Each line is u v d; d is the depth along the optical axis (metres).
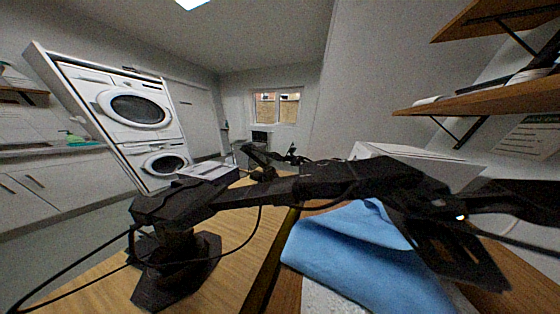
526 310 0.197
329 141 0.836
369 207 0.315
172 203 0.172
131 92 1.116
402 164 0.106
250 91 2.344
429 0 0.451
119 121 1.106
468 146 0.451
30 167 0.837
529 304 0.204
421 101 0.460
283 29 1.156
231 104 2.352
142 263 0.242
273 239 0.444
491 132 0.398
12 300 0.596
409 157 0.384
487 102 0.240
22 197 0.839
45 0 0.963
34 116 1.035
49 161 0.889
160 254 0.263
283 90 2.114
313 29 1.137
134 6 0.993
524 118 0.334
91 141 1.162
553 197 0.089
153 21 1.141
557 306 0.204
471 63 0.477
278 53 1.564
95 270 0.330
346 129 0.760
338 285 0.203
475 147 0.429
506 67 0.408
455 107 0.307
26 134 1.025
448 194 0.106
